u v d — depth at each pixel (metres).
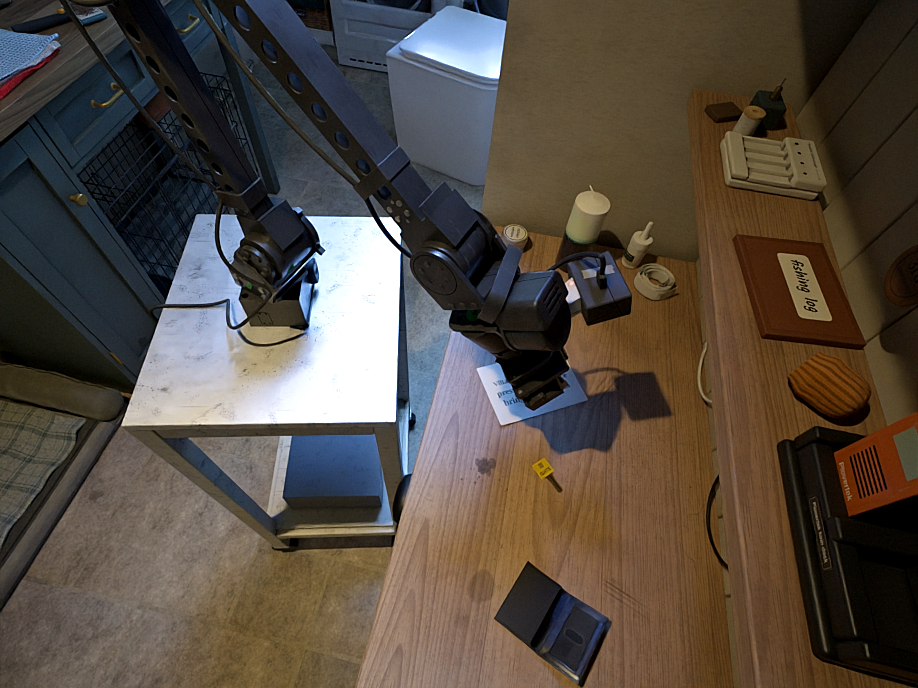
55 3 1.253
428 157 2.329
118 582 1.353
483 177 2.291
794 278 0.483
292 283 0.710
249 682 1.246
